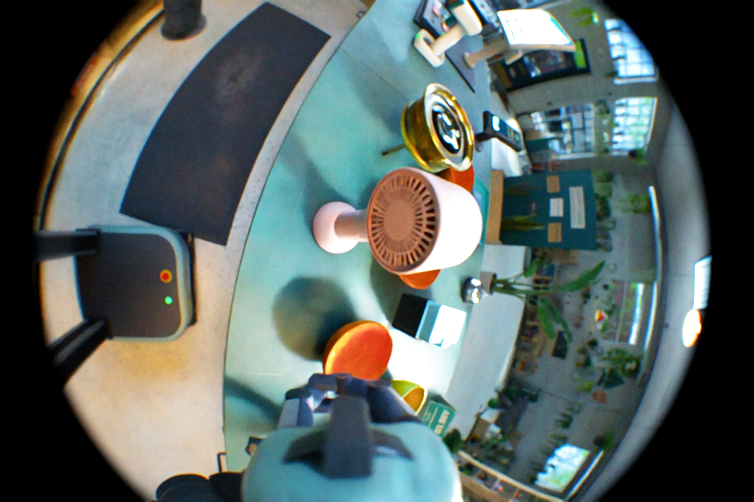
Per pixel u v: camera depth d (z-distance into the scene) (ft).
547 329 4.465
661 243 7.487
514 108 14.196
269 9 2.415
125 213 1.743
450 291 1.609
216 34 1.985
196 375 2.481
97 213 1.374
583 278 4.070
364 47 0.933
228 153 2.743
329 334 0.946
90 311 0.965
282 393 0.794
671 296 5.518
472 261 1.837
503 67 11.117
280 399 0.786
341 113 0.899
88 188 1.185
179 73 1.836
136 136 1.655
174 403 2.098
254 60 2.635
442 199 0.381
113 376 1.358
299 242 0.834
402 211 0.464
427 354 1.491
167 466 1.498
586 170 4.644
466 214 0.438
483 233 1.887
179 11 0.985
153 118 1.783
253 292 0.723
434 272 1.191
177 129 2.108
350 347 0.996
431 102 0.821
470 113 1.790
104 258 1.167
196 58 1.937
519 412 16.654
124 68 1.023
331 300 0.944
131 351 1.729
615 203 13.616
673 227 5.798
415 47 1.227
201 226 2.606
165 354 2.159
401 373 1.313
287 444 0.172
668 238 6.759
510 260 12.345
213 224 2.729
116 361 1.478
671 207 5.897
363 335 1.020
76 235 0.697
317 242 0.872
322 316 0.919
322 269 0.908
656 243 8.119
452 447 6.392
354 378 0.445
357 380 0.435
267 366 0.755
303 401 0.354
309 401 0.375
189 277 2.149
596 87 7.087
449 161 0.849
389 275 1.164
